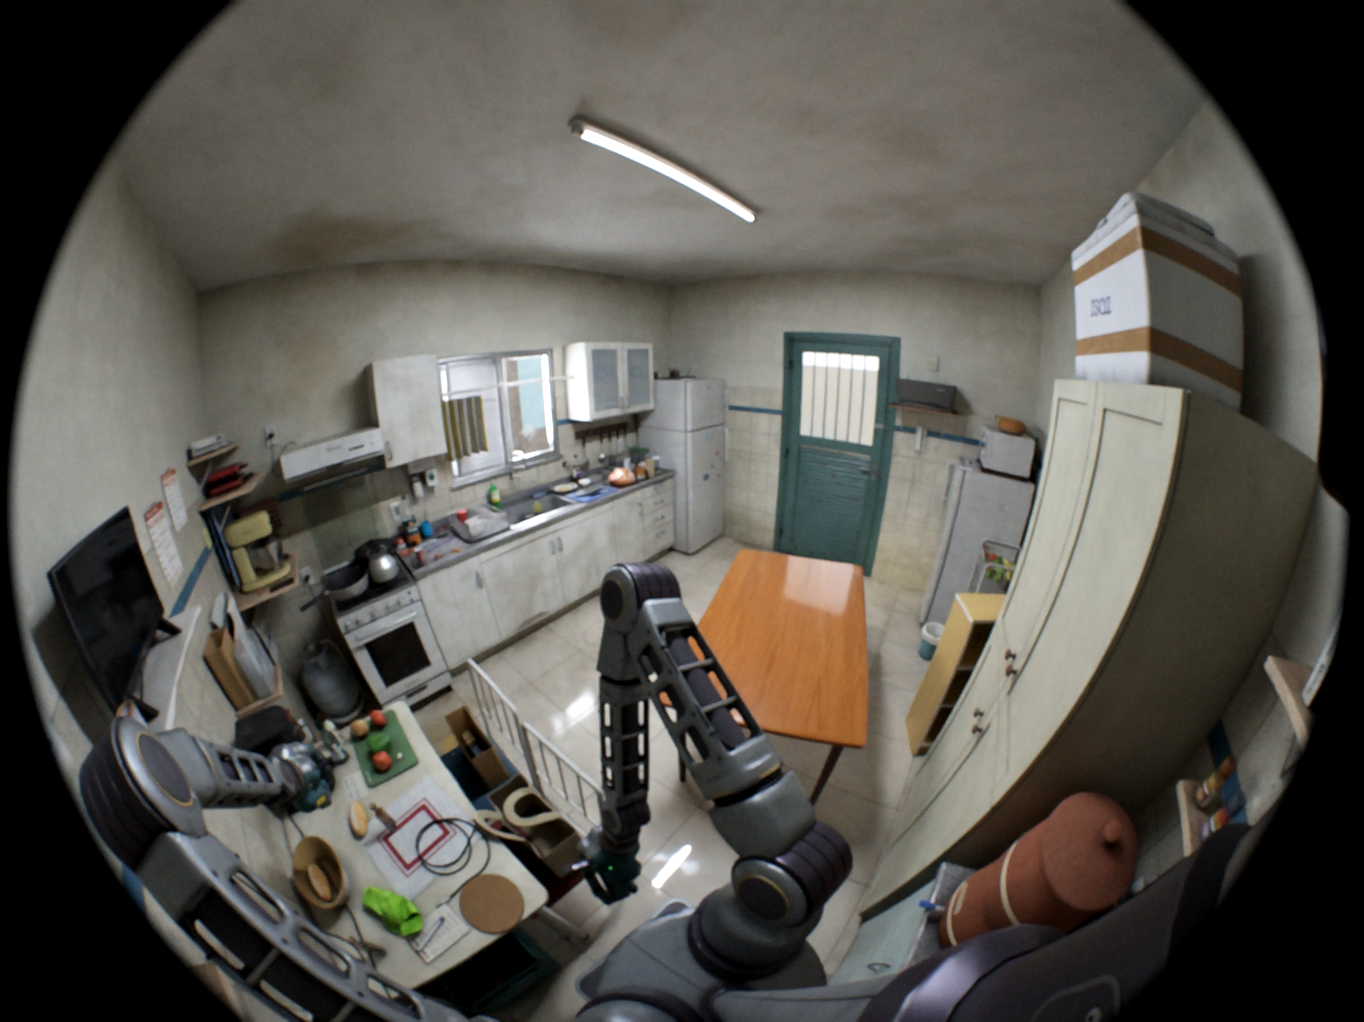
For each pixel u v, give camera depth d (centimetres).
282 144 34.6
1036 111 34.0
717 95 72.4
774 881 30.0
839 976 54.9
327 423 168.4
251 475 124.9
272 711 63.6
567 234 199.2
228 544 103.5
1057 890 16.7
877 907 76.3
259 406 128.5
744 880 32.3
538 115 75.6
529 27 36.3
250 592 112.6
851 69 50.6
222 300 88.1
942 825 71.1
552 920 69.5
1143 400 29.6
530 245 209.7
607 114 81.2
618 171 124.0
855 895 97.1
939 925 36.7
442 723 186.8
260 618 124.2
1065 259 115.4
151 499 40.9
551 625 288.8
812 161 108.8
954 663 144.1
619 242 226.1
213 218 38.4
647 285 357.8
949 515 234.5
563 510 277.3
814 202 149.6
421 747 99.2
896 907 63.6
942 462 274.4
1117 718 30.2
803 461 357.4
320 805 38.8
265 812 44.7
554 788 107.2
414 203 111.8
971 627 136.3
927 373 262.1
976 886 35.4
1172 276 19.4
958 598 153.0
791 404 346.2
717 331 368.6
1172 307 22.1
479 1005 39.1
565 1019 48.2
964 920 30.6
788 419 352.6
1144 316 28.4
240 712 62.2
